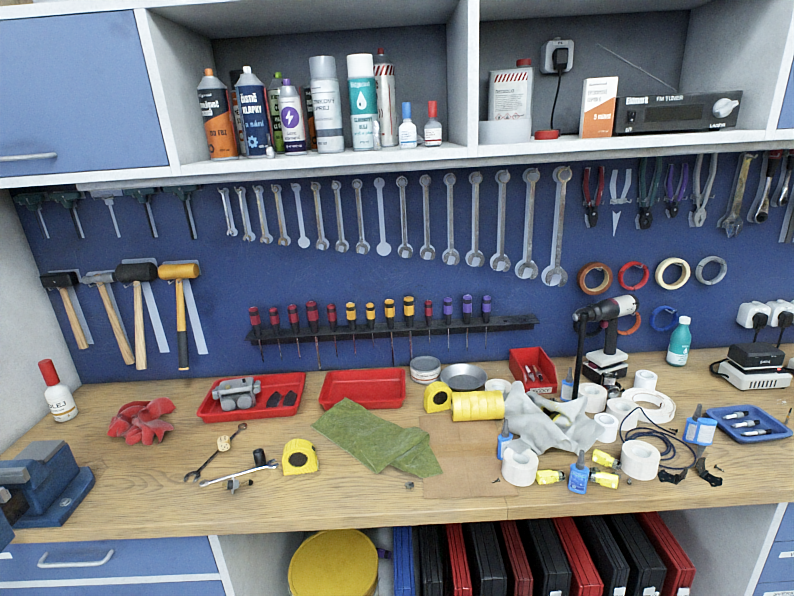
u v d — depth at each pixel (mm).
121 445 1207
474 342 1482
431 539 1269
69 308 1377
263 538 1325
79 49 864
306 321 1445
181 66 982
